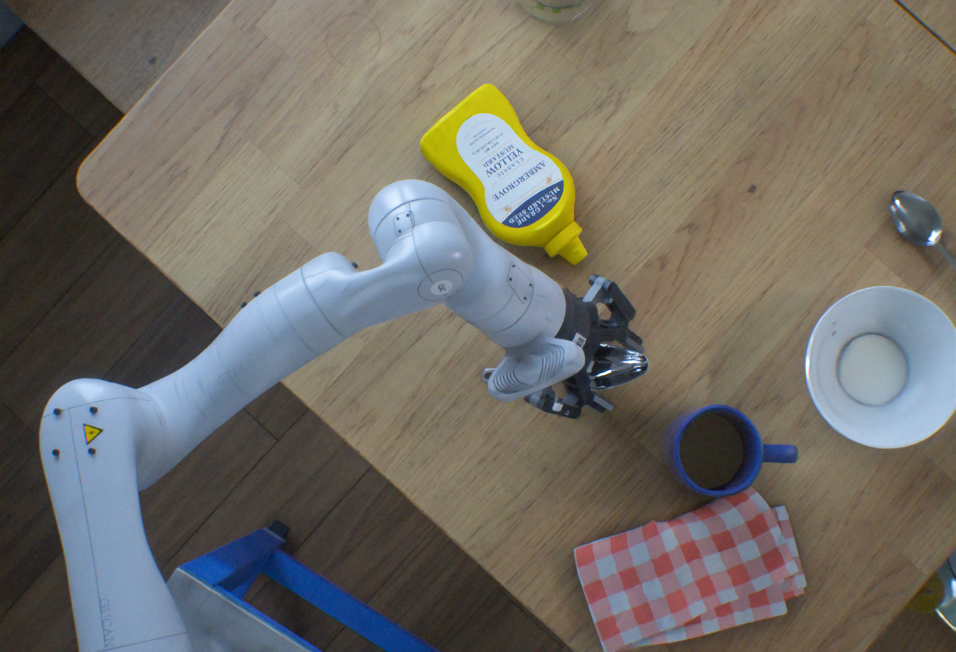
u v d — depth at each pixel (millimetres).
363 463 2268
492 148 1489
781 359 1528
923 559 1514
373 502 2264
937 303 1532
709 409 1433
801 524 1517
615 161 1542
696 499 1518
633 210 1539
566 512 1518
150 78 1843
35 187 2298
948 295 1533
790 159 1542
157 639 1222
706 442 1507
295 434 2271
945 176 1541
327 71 1549
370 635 2045
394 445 1522
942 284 1534
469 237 1298
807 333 1530
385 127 1545
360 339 1530
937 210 1539
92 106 2306
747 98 1547
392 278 1217
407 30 1552
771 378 1527
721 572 1503
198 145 1544
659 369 1528
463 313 1304
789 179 1541
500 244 1536
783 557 1507
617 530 1516
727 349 1529
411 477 1520
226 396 1293
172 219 1538
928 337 1498
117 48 1845
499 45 1551
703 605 1489
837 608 1511
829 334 1501
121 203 1539
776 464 1521
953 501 1518
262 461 2269
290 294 1246
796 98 1547
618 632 1493
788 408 1525
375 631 2046
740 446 1507
